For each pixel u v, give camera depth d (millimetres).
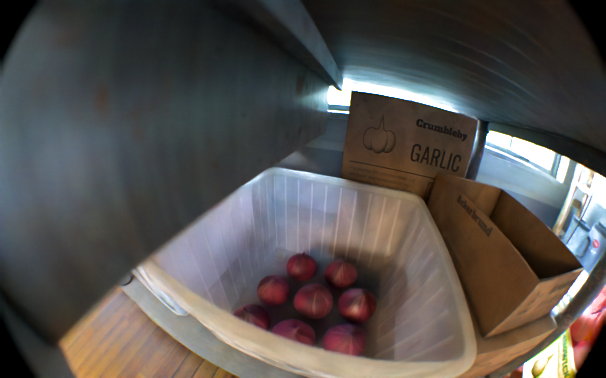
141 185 55
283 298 358
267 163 168
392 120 384
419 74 253
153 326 425
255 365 259
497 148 562
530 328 75
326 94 379
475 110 374
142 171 55
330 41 191
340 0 93
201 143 85
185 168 78
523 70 68
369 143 424
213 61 75
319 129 371
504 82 119
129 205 50
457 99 338
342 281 397
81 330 220
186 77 63
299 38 118
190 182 83
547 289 61
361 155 442
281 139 189
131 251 51
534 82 69
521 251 207
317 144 751
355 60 264
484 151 516
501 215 302
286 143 205
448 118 331
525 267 90
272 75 138
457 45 104
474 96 248
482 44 78
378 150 423
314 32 148
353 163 456
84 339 200
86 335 221
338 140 704
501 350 81
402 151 403
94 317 313
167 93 57
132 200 52
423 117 354
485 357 93
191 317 331
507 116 256
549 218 446
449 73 191
